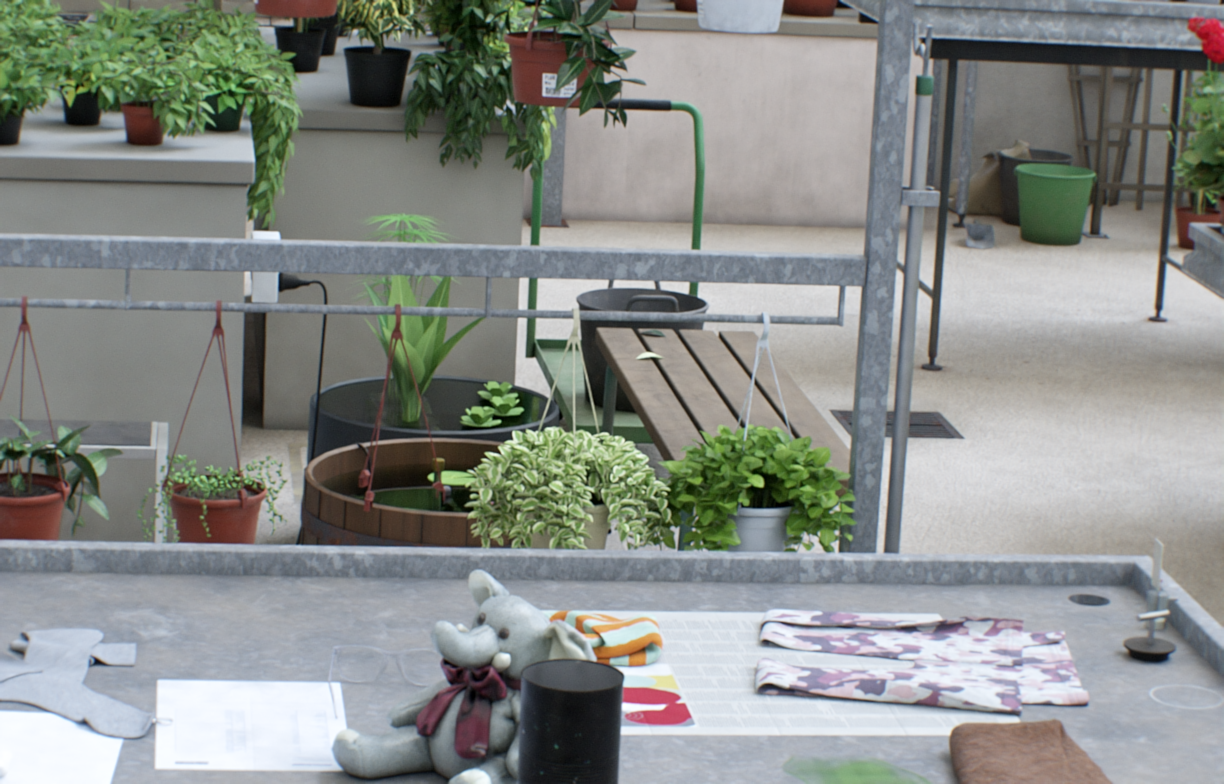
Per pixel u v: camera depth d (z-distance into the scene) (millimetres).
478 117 7559
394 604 3945
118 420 6513
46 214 6398
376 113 7624
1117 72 11834
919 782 3392
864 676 3725
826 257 4275
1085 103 11847
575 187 10896
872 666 3787
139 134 6528
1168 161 9571
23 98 6393
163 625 3810
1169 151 9564
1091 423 8279
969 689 3667
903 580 4143
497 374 7821
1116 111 11868
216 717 3490
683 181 10936
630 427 7201
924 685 3664
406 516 5731
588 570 4088
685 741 3491
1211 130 7294
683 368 6641
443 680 3386
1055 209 10853
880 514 7274
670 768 3402
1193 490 7628
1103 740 3553
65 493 4197
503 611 3302
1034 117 11836
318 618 3871
